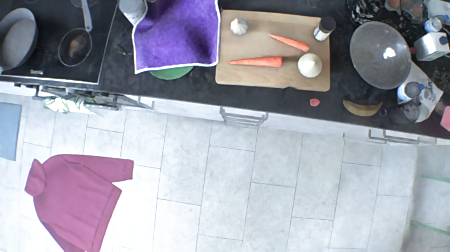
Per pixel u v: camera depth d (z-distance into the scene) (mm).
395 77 766
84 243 1640
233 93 818
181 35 801
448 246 1640
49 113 1723
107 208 1666
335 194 1679
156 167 1694
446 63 828
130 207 1674
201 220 1668
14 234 1650
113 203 1668
